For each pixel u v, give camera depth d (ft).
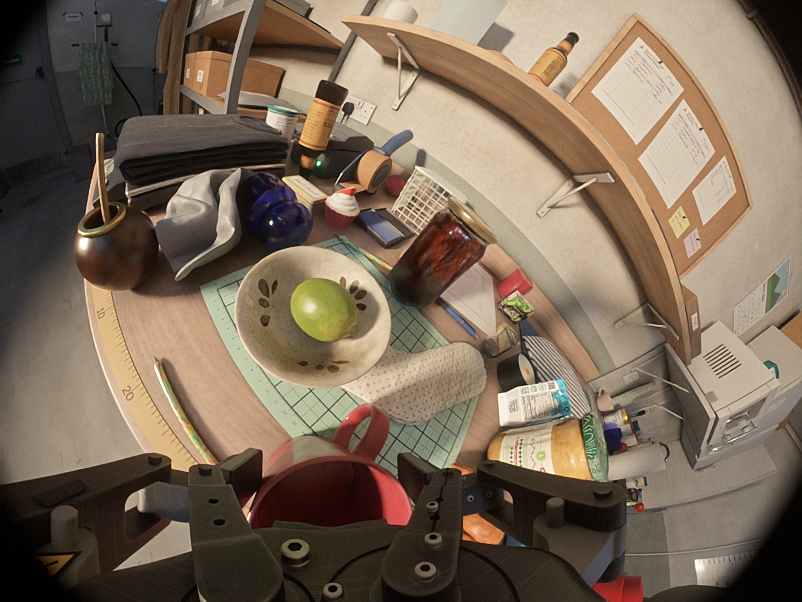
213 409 0.304
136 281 0.262
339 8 0.874
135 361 0.212
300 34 0.932
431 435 0.565
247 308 0.401
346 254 0.957
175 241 0.380
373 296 0.665
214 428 0.276
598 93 0.590
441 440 0.565
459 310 1.181
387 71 1.345
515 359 0.919
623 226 0.894
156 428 0.169
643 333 1.213
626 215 0.756
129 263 0.220
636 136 0.572
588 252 1.385
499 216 1.743
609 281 1.345
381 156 1.267
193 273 0.469
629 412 1.495
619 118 0.596
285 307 0.568
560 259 1.596
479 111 1.278
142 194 0.344
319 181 1.345
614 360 1.589
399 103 1.509
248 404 0.372
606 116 0.666
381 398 0.538
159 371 0.244
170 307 0.362
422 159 1.803
